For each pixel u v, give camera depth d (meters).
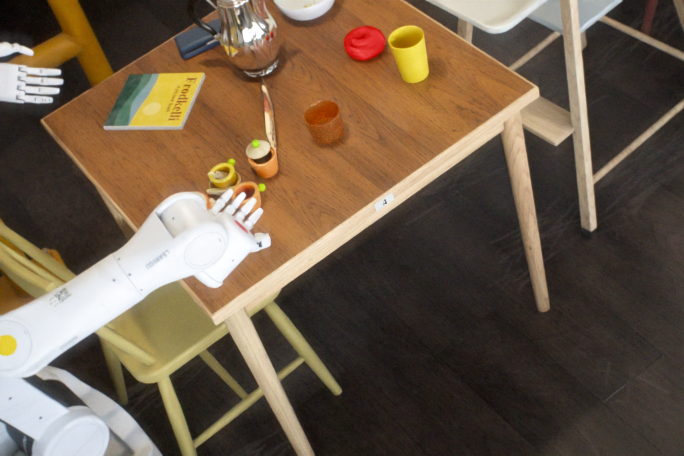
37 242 3.445
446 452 2.645
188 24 4.002
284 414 2.430
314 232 2.175
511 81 2.322
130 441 2.476
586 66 3.386
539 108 2.862
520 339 2.804
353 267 3.084
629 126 3.186
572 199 3.060
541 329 2.808
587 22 2.677
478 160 3.237
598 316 2.794
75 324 1.615
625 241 2.925
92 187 3.552
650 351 2.694
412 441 2.686
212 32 2.486
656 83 3.272
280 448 2.760
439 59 2.419
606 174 3.091
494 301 2.898
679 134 3.123
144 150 2.451
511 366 2.758
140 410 2.935
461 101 2.318
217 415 2.868
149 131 2.489
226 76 2.552
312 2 2.642
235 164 2.353
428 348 2.851
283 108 2.434
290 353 2.942
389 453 2.679
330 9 2.624
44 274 2.428
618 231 2.952
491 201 3.124
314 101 2.425
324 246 2.172
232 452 2.784
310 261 2.234
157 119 2.490
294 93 2.458
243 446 2.788
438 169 2.312
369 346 2.898
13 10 4.329
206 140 2.425
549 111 2.847
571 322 2.801
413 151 2.256
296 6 2.643
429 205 3.168
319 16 2.591
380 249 3.104
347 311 2.989
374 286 3.023
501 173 3.183
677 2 2.834
